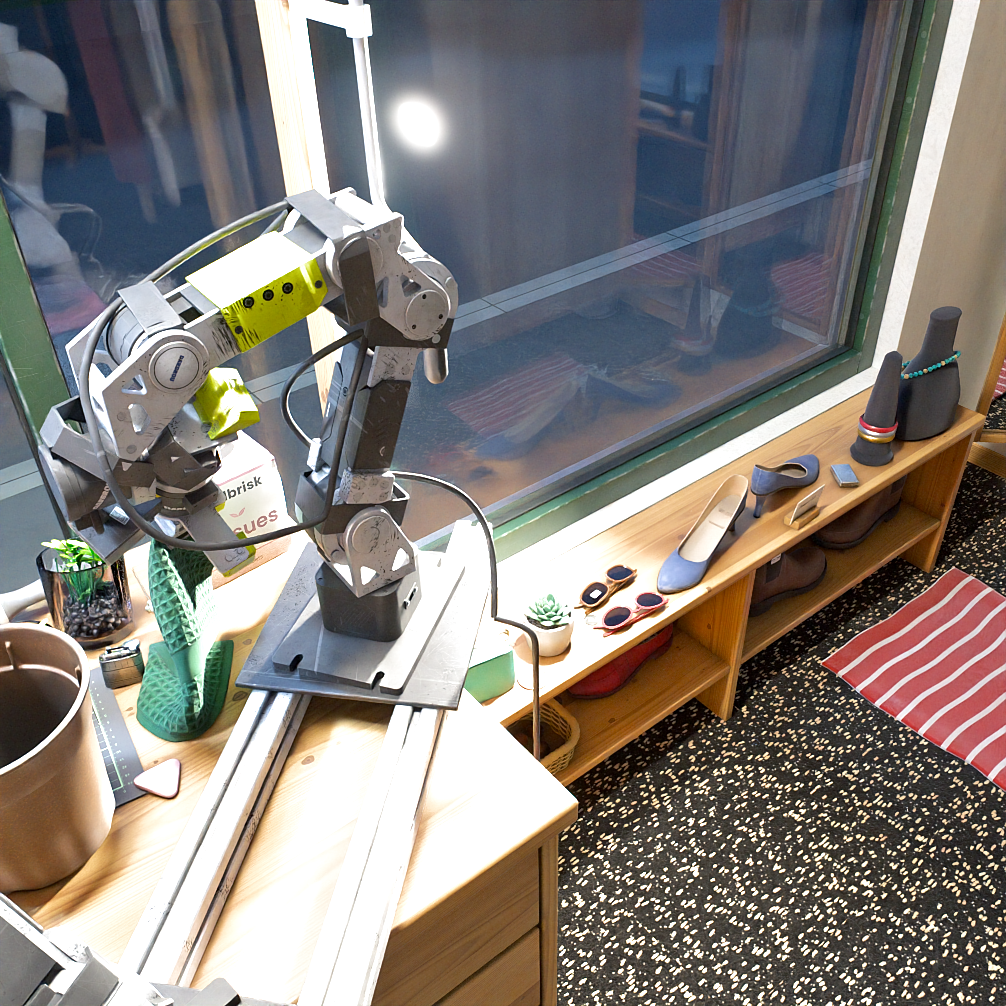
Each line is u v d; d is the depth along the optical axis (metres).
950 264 2.194
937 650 2.160
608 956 1.630
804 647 2.188
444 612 0.938
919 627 2.219
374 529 0.828
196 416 0.698
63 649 0.767
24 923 0.490
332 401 0.815
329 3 0.907
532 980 0.964
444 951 0.821
